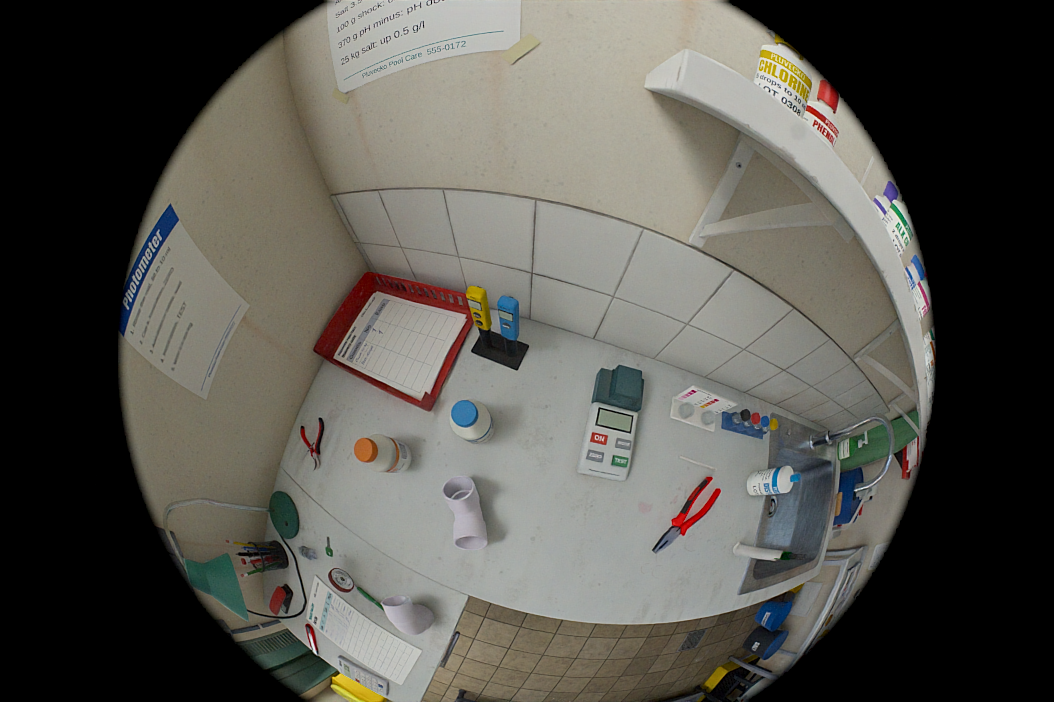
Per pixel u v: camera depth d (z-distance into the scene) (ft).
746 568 0.939
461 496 1.284
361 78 0.441
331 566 0.980
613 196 0.861
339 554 1.043
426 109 0.655
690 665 1.498
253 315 0.927
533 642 2.490
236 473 0.794
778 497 1.597
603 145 0.678
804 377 1.096
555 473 1.403
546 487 1.365
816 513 1.091
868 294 0.351
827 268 0.510
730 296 0.987
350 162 0.937
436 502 1.301
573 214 0.990
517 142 0.764
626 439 1.372
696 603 0.892
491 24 0.277
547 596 1.043
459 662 2.111
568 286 1.420
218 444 0.666
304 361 1.483
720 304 1.062
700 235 0.790
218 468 0.626
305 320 1.405
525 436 1.501
